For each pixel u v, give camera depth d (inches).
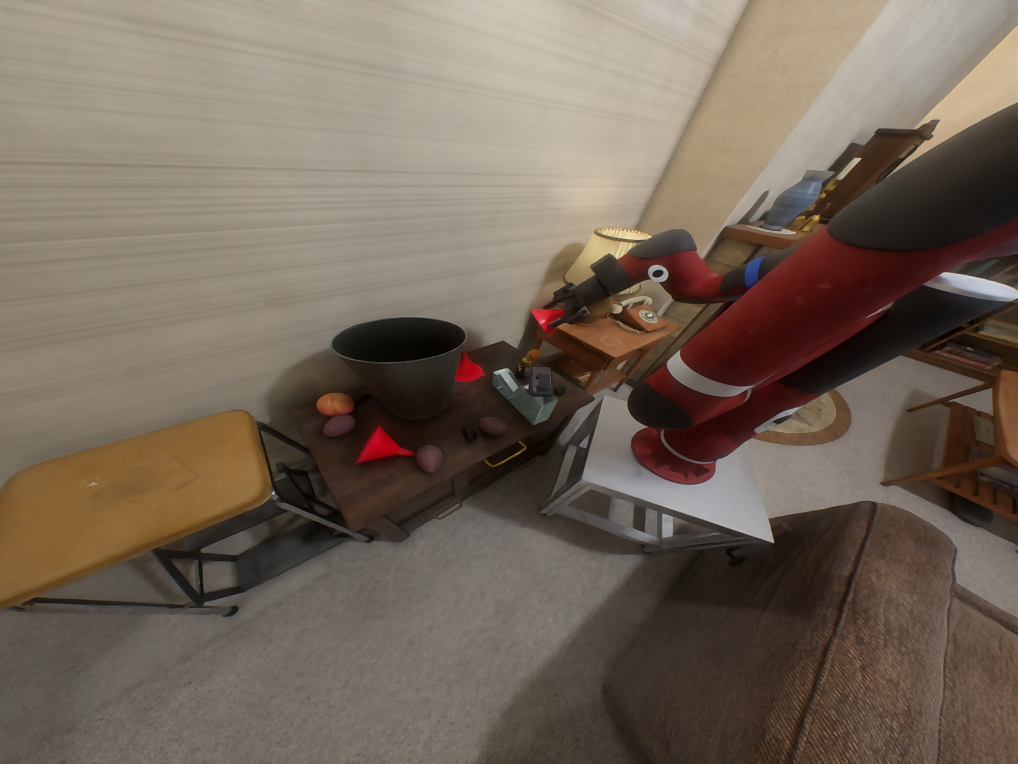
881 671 16.28
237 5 13.59
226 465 21.28
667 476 27.61
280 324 25.98
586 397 34.55
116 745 24.58
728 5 26.94
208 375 25.82
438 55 18.64
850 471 52.72
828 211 45.50
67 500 18.57
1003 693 19.41
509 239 33.35
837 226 9.55
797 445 56.74
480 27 18.75
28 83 12.30
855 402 68.73
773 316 11.29
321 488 43.23
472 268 33.52
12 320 17.01
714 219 38.19
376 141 20.14
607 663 30.67
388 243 25.93
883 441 59.28
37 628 29.68
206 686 27.47
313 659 29.36
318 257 23.61
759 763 14.44
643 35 24.73
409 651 30.31
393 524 29.55
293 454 40.77
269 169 18.25
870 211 8.80
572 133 27.85
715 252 42.52
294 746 25.18
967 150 7.35
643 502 26.52
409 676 28.91
